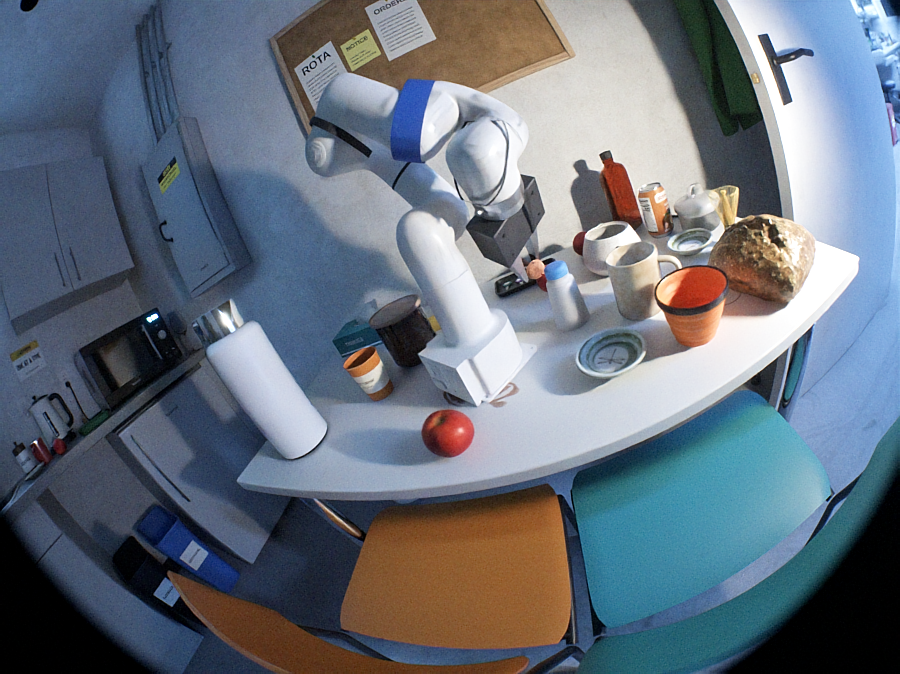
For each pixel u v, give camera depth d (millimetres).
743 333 232
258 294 1025
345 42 751
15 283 373
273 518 922
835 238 307
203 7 771
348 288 955
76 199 781
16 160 465
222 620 83
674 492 299
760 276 235
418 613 264
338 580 622
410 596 305
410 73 754
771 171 632
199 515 636
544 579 268
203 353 1085
